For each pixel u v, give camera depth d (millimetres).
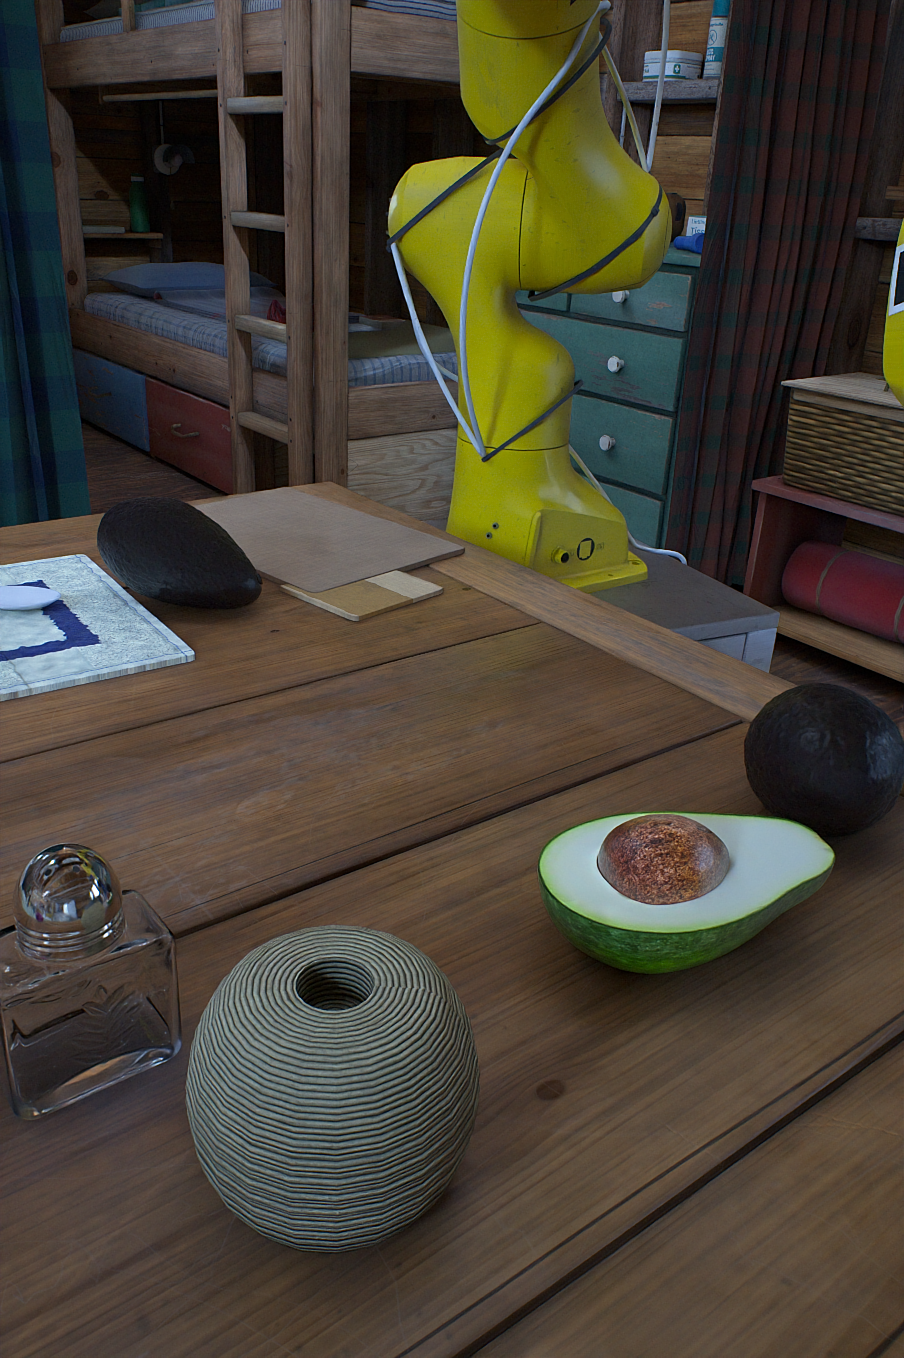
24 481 1602
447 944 395
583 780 508
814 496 2368
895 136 2539
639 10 2980
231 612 676
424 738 536
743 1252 285
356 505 901
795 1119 328
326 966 285
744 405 2510
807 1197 302
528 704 576
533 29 795
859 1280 280
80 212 4270
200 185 4704
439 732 543
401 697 577
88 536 797
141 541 642
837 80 2296
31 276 1511
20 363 1539
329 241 2844
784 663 2541
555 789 498
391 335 3605
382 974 279
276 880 425
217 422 3493
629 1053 349
